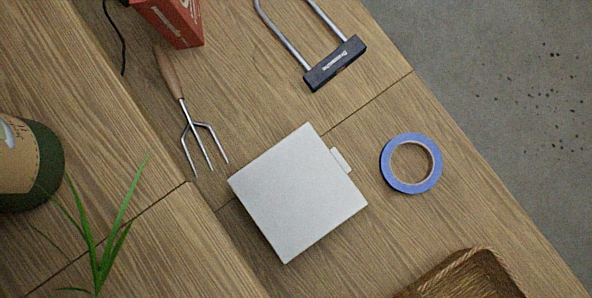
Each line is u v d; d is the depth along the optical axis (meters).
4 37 0.364
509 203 0.707
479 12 1.620
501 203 0.708
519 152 1.549
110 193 0.342
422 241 0.708
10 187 0.287
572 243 1.500
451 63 1.603
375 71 0.747
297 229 0.641
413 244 0.709
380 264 0.708
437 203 0.714
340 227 0.719
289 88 0.753
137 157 0.345
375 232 0.715
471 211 0.709
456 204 0.712
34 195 0.318
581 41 1.583
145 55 0.777
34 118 0.354
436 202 0.714
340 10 0.765
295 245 0.638
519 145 1.552
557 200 1.521
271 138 0.745
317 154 0.652
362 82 0.747
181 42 0.740
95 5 0.795
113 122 0.349
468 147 0.722
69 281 0.336
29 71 0.359
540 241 0.697
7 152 0.278
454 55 1.606
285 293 0.712
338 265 0.712
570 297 0.684
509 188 1.536
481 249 0.619
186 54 0.772
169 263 0.333
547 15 1.603
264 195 0.650
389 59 0.749
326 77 0.720
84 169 0.346
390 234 0.713
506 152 1.552
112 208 0.341
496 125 1.565
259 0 0.768
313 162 0.651
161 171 0.342
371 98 0.742
